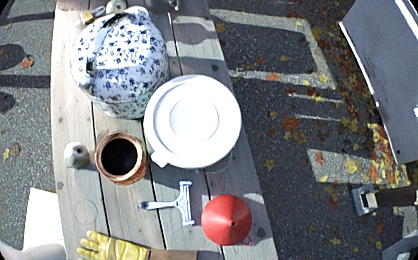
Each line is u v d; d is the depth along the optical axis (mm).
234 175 703
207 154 517
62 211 649
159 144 514
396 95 1422
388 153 1585
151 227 654
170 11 848
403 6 1132
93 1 853
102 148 581
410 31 1155
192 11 852
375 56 1533
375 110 1670
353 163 1554
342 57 1774
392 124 1511
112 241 623
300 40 1795
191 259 614
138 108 630
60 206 652
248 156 720
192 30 828
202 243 649
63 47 792
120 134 588
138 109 635
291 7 1879
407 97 1328
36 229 797
